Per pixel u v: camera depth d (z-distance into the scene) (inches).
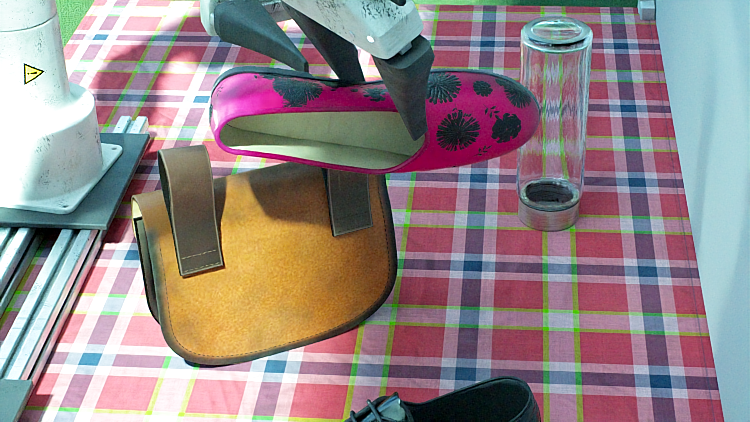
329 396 45.96
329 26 38.51
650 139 59.76
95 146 54.54
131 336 48.98
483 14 70.99
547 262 52.16
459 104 41.49
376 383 46.46
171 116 62.63
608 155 58.71
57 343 48.75
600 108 62.22
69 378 47.09
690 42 55.71
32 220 52.85
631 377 46.38
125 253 53.40
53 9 51.72
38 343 46.91
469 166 58.24
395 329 48.93
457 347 47.98
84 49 68.74
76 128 53.07
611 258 52.28
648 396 45.54
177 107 63.34
